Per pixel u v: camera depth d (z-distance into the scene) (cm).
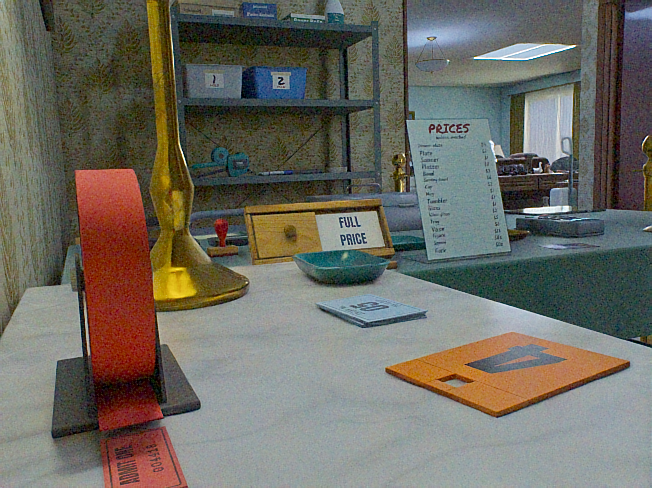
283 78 249.7
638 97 456.7
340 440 22.5
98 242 24.0
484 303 43.7
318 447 22.0
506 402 24.9
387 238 89.8
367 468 20.4
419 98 1136.1
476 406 24.9
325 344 34.9
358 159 303.2
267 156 284.7
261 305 45.8
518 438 22.2
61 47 246.9
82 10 248.5
